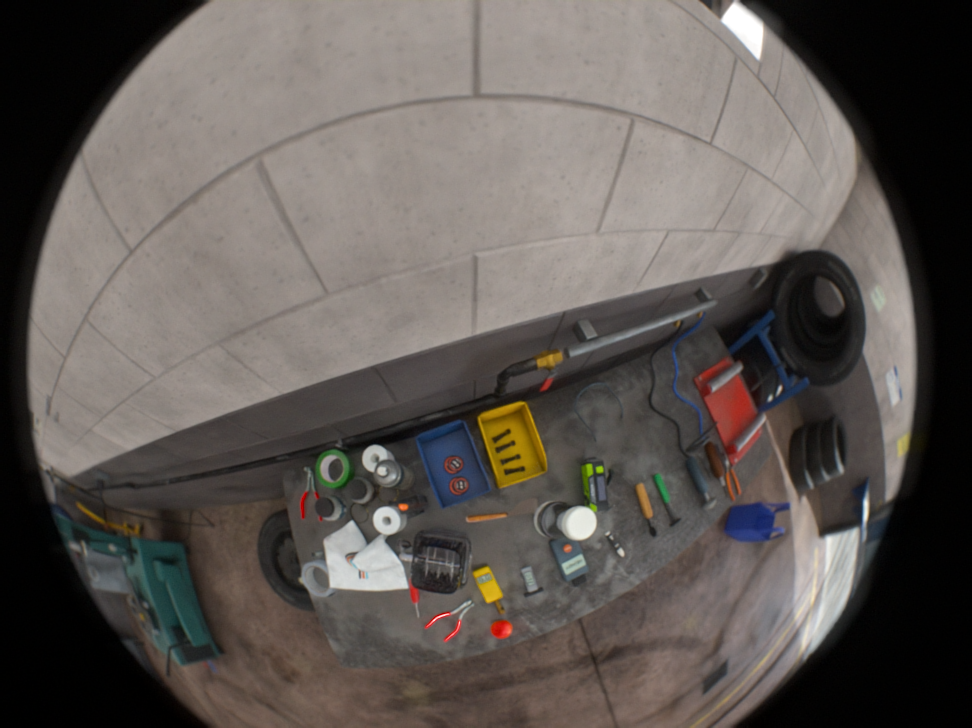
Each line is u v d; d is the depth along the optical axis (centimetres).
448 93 16.1
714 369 87.2
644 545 61.4
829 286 90.8
